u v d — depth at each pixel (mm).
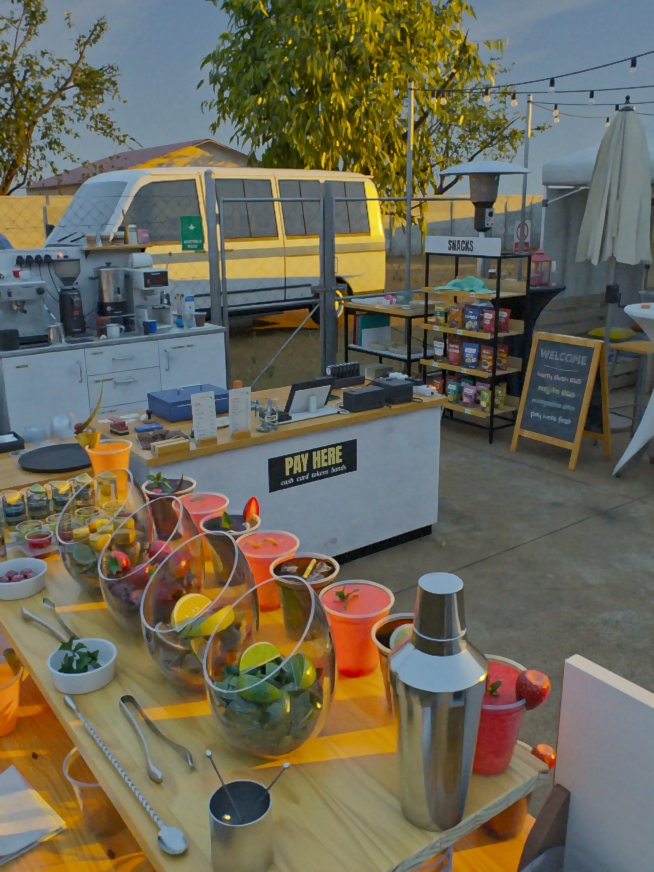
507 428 6137
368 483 3797
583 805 834
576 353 5168
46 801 1043
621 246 5632
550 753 957
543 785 2355
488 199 6807
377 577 3698
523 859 843
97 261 5417
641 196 5638
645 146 5603
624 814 791
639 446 4890
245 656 851
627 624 3254
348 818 745
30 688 1292
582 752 823
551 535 4142
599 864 830
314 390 3621
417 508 4043
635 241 5577
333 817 747
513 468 5204
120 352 5013
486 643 3128
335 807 759
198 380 5393
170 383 5272
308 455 3537
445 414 6570
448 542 4073
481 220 6897
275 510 3494
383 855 702
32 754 1134
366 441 3730
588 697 803
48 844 971
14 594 1167
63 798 1048
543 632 3203
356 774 803
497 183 6802
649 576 3671
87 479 1455
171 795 777
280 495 3492
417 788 715
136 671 988
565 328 7845
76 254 5320
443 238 5750
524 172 6967
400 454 3884
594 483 4905
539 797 2307
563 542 4054
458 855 948
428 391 3965
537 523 4301
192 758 830
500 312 5696
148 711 908
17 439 3218
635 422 5794
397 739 721
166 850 705
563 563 3817
